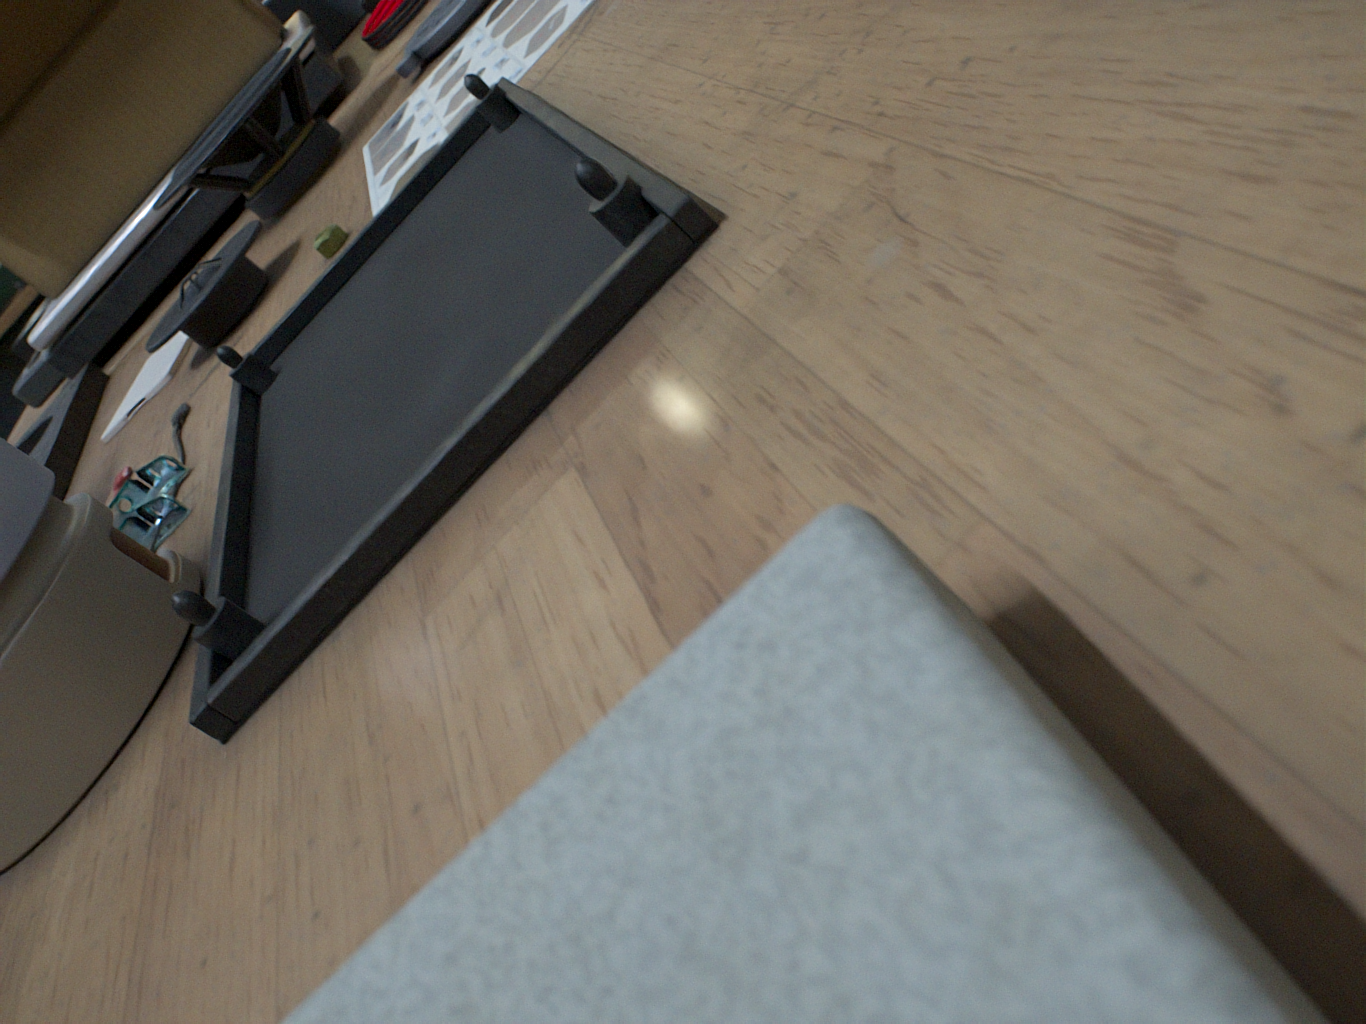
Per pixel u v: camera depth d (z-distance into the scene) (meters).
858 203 0.232
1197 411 0.140
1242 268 0.149
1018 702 0.100
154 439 0.611
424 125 0.619
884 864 0.097
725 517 0.197
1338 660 0.110
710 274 0.260
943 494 0.163
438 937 0.133
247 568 0.359
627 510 0.221
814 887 0.100
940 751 0.100
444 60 0.707
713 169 0.297
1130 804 0.101
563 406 0.271
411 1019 0.127
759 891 0.104
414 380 0.358
